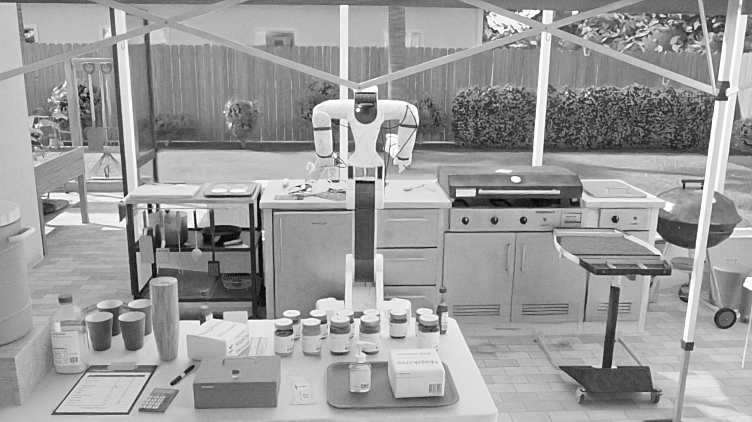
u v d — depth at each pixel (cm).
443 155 1158.4
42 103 1242.1
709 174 280.4
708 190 282.0
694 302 294.4
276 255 408.1
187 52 1237.7
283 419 199.2
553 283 429.5
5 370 201.0
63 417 198.0
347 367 230.1
